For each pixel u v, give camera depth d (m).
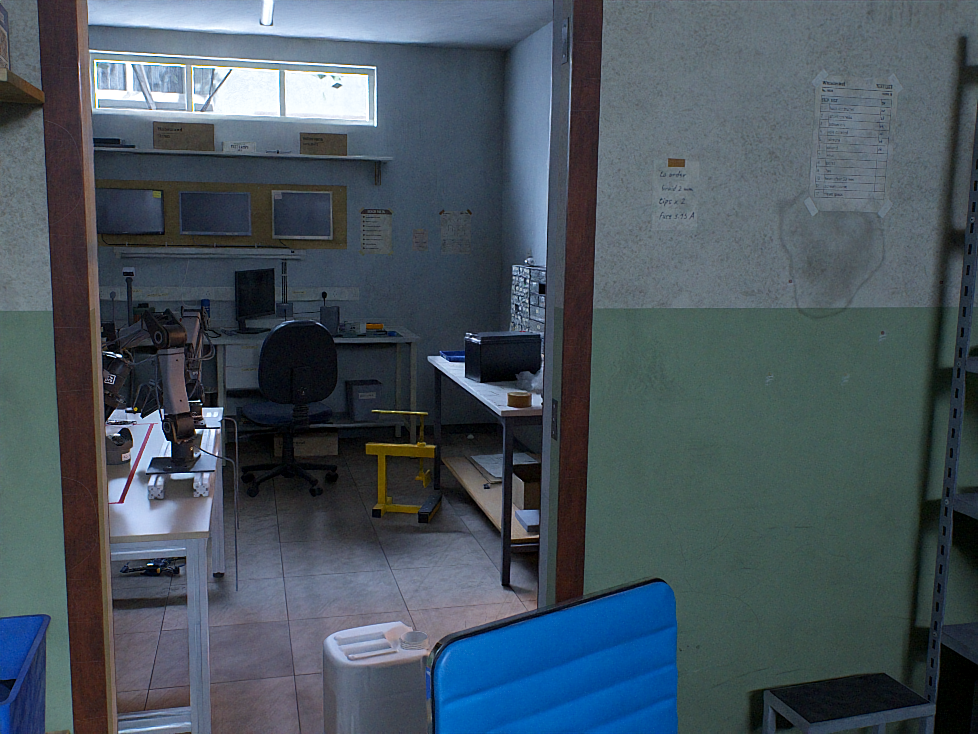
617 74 2.017
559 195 2.073
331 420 6.247
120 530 2.373
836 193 2.181
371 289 6.553
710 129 2.086
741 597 2.280
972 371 2.118
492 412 4.088
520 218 6.248
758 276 2.166
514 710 1.308
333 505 5.056
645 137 2.052
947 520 2.198
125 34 5.947
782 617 2.316
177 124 5.892
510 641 1.296
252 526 4.683
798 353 2.221
